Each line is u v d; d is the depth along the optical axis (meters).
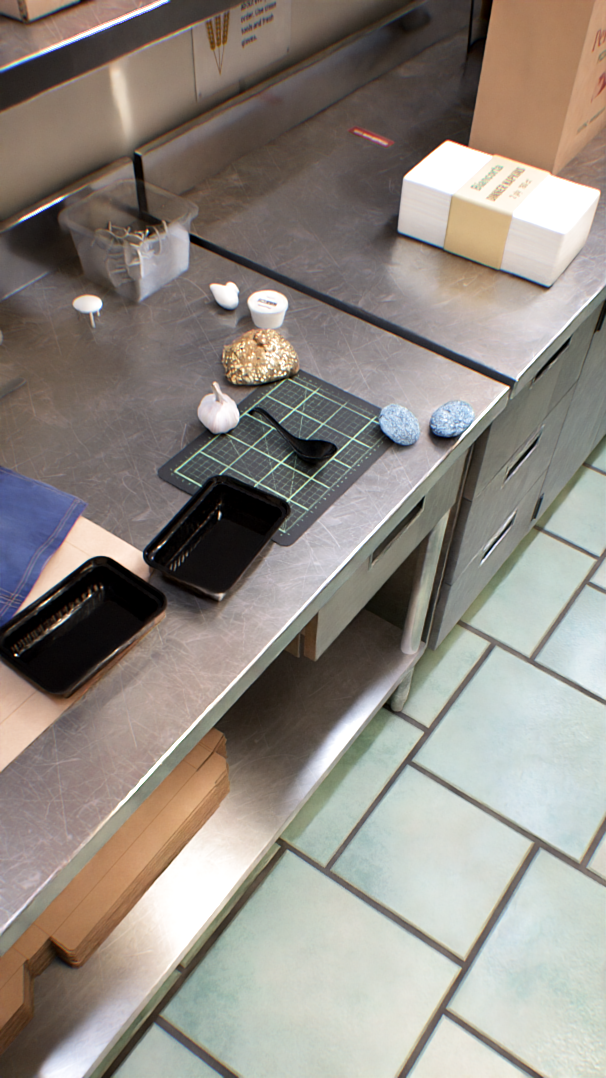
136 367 1.297
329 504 1.154
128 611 1.031
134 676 0.983
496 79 1.632
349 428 1.243
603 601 2.270
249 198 1.593
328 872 1.807
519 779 1.955
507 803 1.919
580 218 1.441
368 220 1.574
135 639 1.003
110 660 0.984
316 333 1.371
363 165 1.689
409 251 1.523
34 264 1.388
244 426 1.232
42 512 1.111
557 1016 1.666
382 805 1.899
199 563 1.083
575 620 2.228
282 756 1.681
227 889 1.524
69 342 1.321
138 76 1.427
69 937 1.384
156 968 1.440
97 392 1.259
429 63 1.978
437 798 1.916
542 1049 1.630
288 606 1.054
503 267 1.495
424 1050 1.617
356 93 1.868
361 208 1.597
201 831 1.583
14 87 0.746
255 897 1.765
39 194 1.380
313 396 1.279
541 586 2.288
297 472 1.185
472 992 1.682
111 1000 1.407
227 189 1.607
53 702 0.954
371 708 1.756
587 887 1.819
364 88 1.884
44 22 0.786
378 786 1.924
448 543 1.676
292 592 1.067
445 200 1.466
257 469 1.184
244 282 1.439
